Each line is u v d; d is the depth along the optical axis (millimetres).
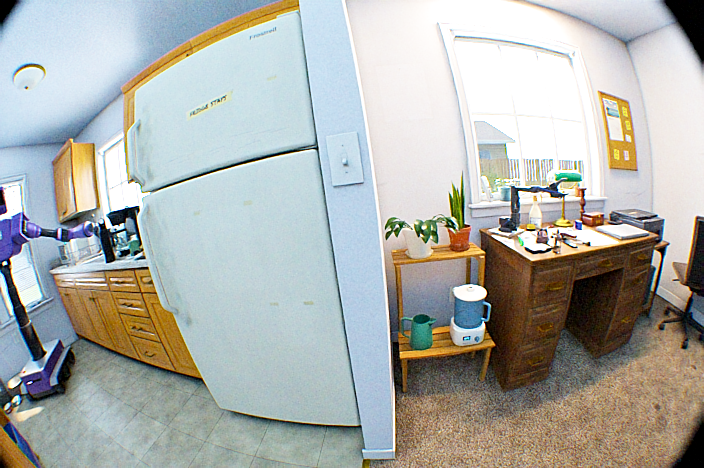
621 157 994
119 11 560
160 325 1177
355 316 622
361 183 537
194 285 828
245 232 739
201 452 804
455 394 1065
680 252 633
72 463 365
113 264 1104
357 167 523
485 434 768
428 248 1225
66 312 1575
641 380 481
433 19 1060
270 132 650
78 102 1133
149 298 1132
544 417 706
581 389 727
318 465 786
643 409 334
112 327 1332
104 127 1564
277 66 594
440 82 1184
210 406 1137
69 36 438
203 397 1207
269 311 800
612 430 396
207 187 720
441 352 1073
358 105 493
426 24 1080
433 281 1497
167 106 666
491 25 977
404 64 1186
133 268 1126
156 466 640
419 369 1327
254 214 719
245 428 998
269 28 560
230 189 710
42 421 473
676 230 681
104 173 1758
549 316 834
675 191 644
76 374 1133
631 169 982
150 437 813
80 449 495
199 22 1048
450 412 959
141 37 908
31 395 576
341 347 796
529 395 874
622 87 810
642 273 673
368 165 525
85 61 755
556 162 1236
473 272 1444
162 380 1319
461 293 1073
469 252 1192
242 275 780
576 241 846
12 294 696
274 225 719
